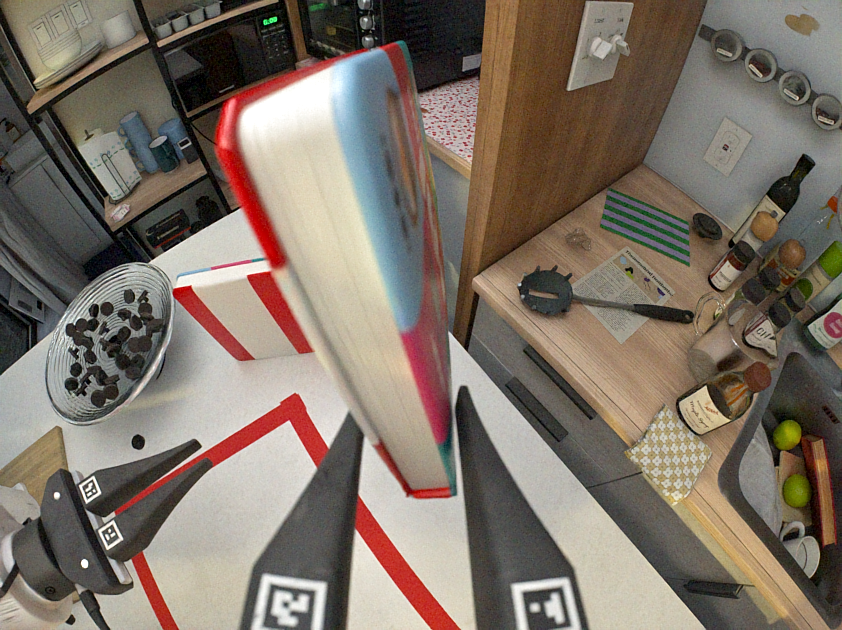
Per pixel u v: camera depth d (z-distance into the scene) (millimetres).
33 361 540
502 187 456
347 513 92
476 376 542
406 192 89
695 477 403
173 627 329
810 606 260
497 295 568
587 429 563
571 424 600
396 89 99
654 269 598
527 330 536
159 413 502
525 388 677
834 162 385
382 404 111
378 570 400
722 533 358
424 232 122
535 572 78
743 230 582
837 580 285
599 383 489
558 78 361
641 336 527
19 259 1263
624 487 552
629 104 517
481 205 481
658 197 707
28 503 358
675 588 557
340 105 53
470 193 486
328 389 532
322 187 65
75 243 1729
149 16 843
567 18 295
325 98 56
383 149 66
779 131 457
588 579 382
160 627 325
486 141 400
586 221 657
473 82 968
